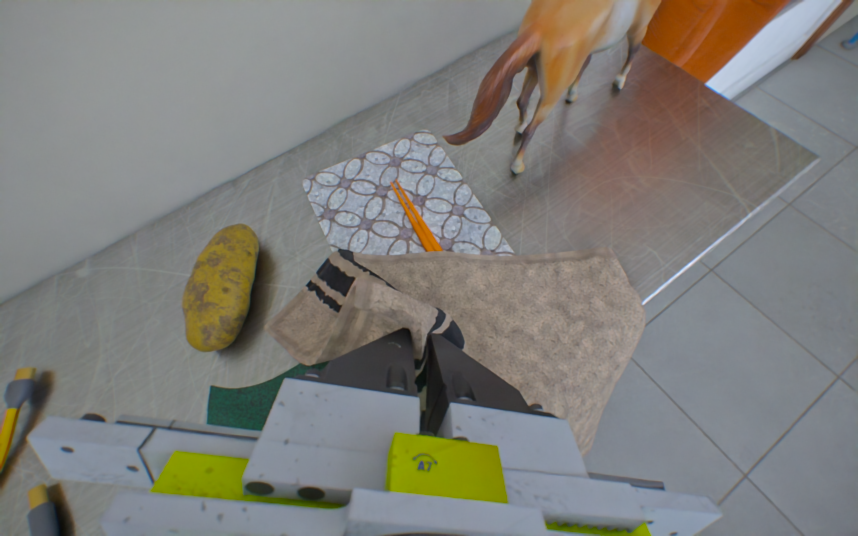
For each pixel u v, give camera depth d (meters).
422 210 0.305
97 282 0.292
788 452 0.887
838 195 1.179
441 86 0.369
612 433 0.919
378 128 0.349
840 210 1.156
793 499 0.847
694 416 0.928
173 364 0.262
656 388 0.959
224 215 0.314
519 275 0.271
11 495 0.231
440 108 0.356
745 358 0.981
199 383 0.255
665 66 0.368
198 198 0.332
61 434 0.090
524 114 0.305
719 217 0.293
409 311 0.161
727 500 0.851
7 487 0.233
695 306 1.046
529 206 0.305
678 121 0.337
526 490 0.097
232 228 0.274
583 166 0.320
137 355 0.266
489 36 0.397
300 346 0.250
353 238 0.297
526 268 0.274
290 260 0.293
